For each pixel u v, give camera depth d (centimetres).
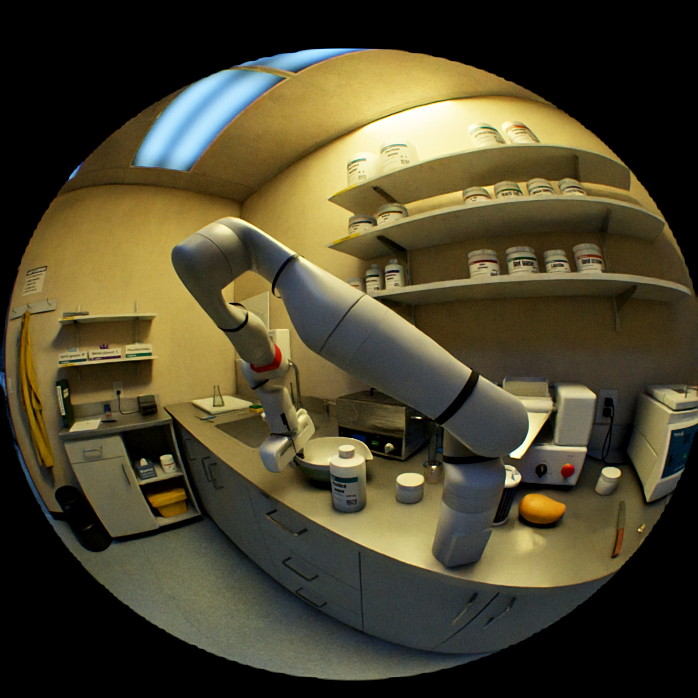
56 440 71.7
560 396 45.4
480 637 19.1
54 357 77.4
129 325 126.9
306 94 61.4
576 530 25.3
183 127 60.4
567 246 56.0
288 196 140.9
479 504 27.1
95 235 88.2
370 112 82.8
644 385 41.8
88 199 65.6
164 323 148.4
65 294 79.9
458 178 65.4
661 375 35.5
